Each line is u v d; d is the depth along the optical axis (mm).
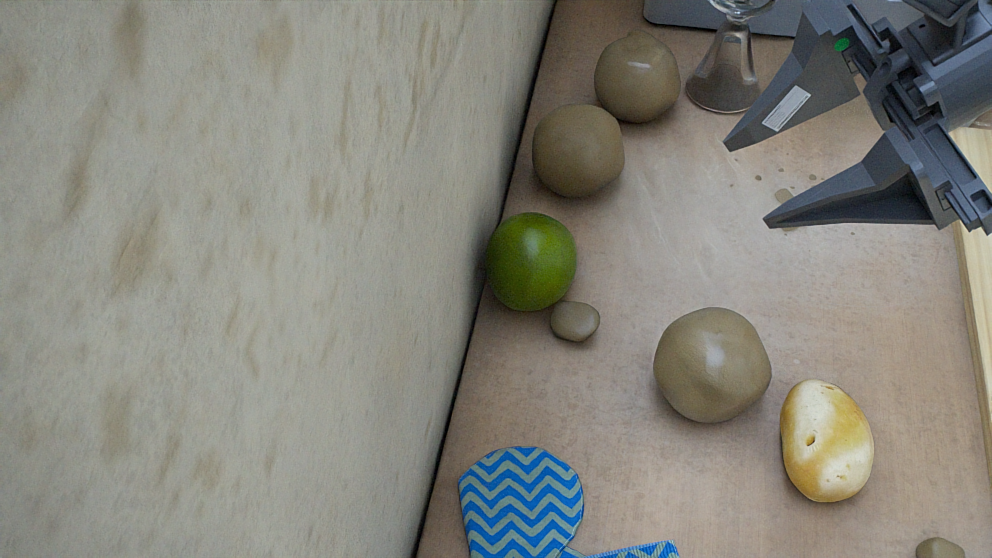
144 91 219
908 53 451
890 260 760
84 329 207
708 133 859
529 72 899
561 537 615
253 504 322
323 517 409
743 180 821
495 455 656
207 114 252
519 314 735
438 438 661
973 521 618
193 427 267
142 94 218
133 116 215
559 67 923
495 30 664
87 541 220
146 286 231
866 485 637
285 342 333
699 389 630
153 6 218
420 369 571
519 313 736
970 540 610
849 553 607
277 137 302
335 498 424
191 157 246
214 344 274
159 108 227
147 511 247
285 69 301
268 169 298
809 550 609
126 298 222
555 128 768
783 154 840
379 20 396
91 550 222
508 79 758
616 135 775
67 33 187
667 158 840
